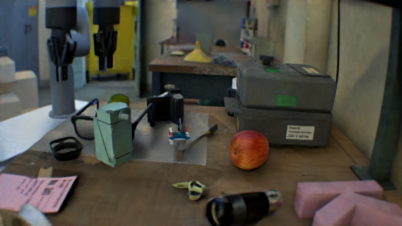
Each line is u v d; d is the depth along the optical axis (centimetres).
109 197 46.2
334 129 81.3
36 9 419.8
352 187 43.3
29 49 416.9
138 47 402.2
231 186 51.5
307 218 42.8
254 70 66.5
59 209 41.8
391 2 43.7
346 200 39.9
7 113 212.2
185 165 58.2
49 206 41.2
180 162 59.3
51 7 62.9
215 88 138.9
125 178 52.2
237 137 55.3
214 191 49.8
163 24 434.1
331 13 92.4
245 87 64.4
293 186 51.9
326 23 93.7
